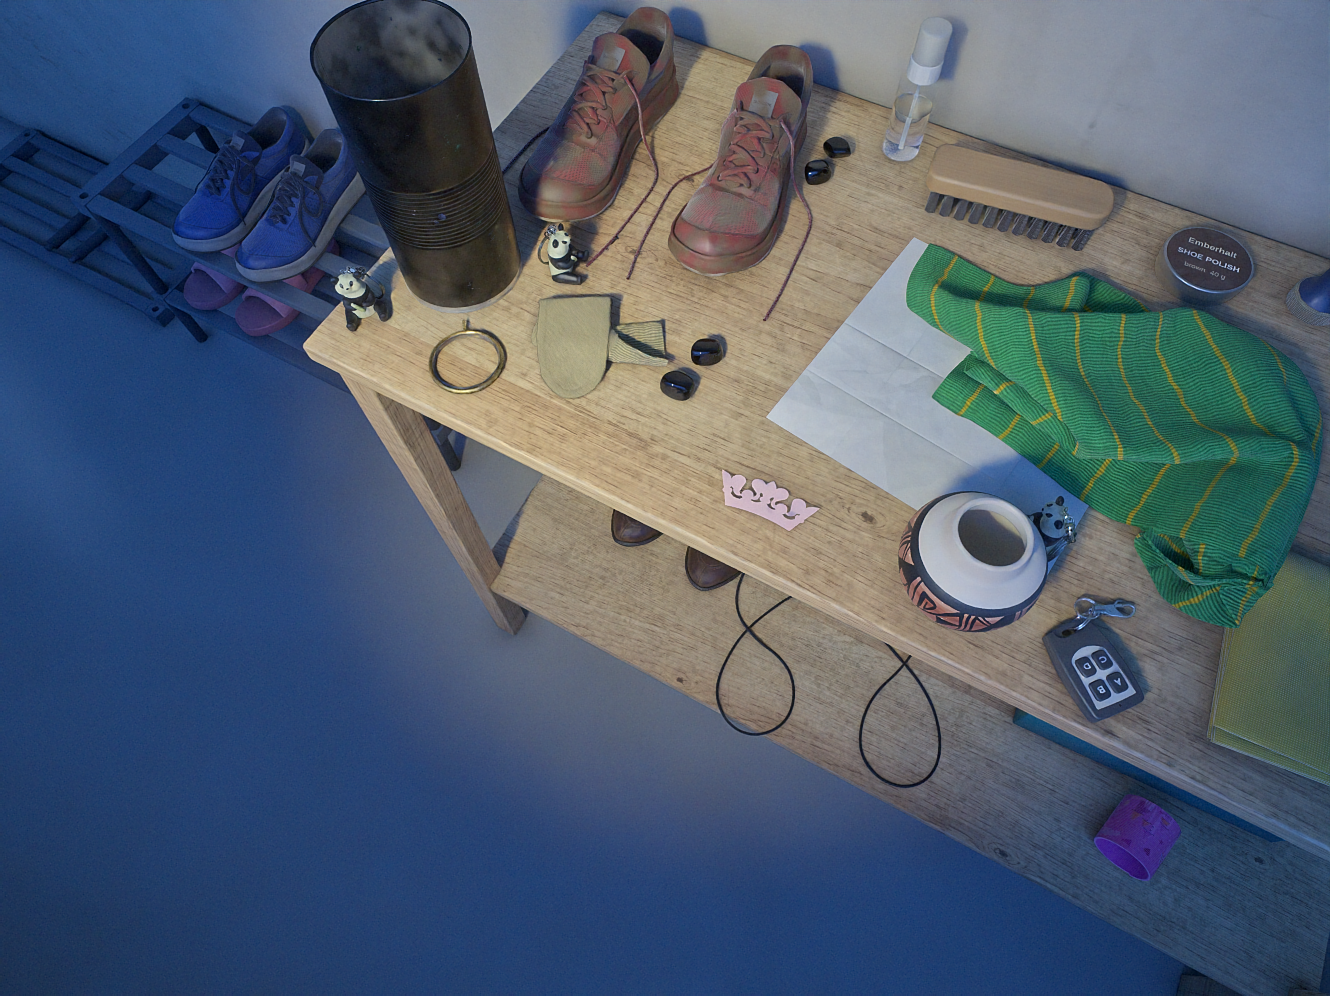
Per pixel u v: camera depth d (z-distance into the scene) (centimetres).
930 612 51.3
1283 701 52.1
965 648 55.1
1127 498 59.2
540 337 65.4
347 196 125.2
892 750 104.6
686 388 63.0
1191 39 61.7
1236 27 59.7
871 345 65.9
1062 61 67.4
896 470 61.0
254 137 125.9
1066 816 101.0
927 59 66.2
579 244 70.9
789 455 61.7
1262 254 69.5
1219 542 53.9
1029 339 60.1
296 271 120.2
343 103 51.0
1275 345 65.5
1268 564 52.7
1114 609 55.4
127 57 140.2
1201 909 96.4
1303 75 60.1
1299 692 52.5
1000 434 61.6
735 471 61.1
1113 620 55.8
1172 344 62.2
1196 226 71.0
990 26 67.9
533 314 67.7
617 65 69.8
